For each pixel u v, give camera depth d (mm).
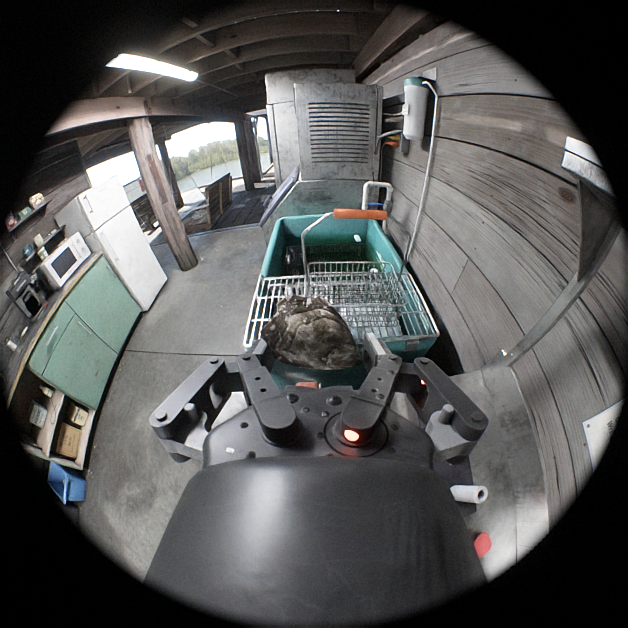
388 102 811
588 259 104
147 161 1224
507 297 401
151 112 936
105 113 491
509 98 166
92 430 874
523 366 336
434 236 760
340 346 131
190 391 78
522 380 333
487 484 229
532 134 170
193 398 75
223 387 105
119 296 1407
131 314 1572
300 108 761
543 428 228
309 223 1203
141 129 972
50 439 424
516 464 218
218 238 2794
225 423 65
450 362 694
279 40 686
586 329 159
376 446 56
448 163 538
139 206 2829
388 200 942
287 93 1120
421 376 95
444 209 647
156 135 2615
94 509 443
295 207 1230
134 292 1577
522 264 335
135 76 465
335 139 904
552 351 248
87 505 433
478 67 176
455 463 59
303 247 493
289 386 90
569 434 150
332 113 786
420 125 553
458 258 617
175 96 1084
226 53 714
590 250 94
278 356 137
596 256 95
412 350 585
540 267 278
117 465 778
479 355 524
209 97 1616
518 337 362
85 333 986
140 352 1474
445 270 713
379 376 85
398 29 296
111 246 1184
